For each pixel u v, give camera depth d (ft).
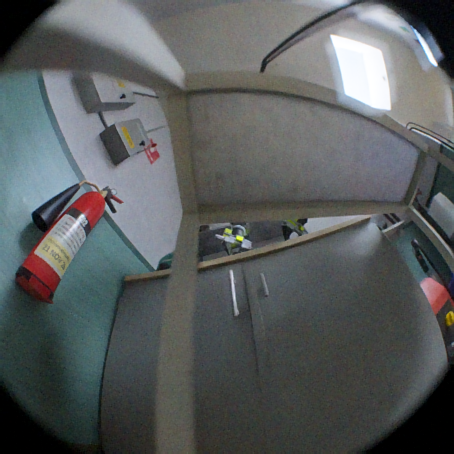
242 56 4.188
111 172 2.272
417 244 1.052
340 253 1.366
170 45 3.682
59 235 0.916
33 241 0.842
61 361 0.616
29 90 0.507
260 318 1.189
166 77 0.362
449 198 1.155
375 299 0.873
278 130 0.930
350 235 1.463
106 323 1.415
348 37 2.491
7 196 0.567
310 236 1.627
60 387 0.397
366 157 1.005
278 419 0.488
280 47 0.428
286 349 0.924
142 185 3.208
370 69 3.971
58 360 0.592
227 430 0.489
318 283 1.243
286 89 0.677
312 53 3.726
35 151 0.877
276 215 1.220
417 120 4.079
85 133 1.691
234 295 1.309
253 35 3.506
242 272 1.624
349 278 1.139
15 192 0.664
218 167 1.084
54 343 0.665
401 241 2.431
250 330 1.142
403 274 0.844
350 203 1.253
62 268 0.877
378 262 1.088
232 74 0.634
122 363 1.058
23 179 0.756
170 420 0.239
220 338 1.154
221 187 1.180
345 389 0.474
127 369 1.004
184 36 3.471
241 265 1.696
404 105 3.883
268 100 0.809
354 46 3.096
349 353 0.681
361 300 0.940
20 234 0.701
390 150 0.923
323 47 3.376
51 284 0.721
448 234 1.023
